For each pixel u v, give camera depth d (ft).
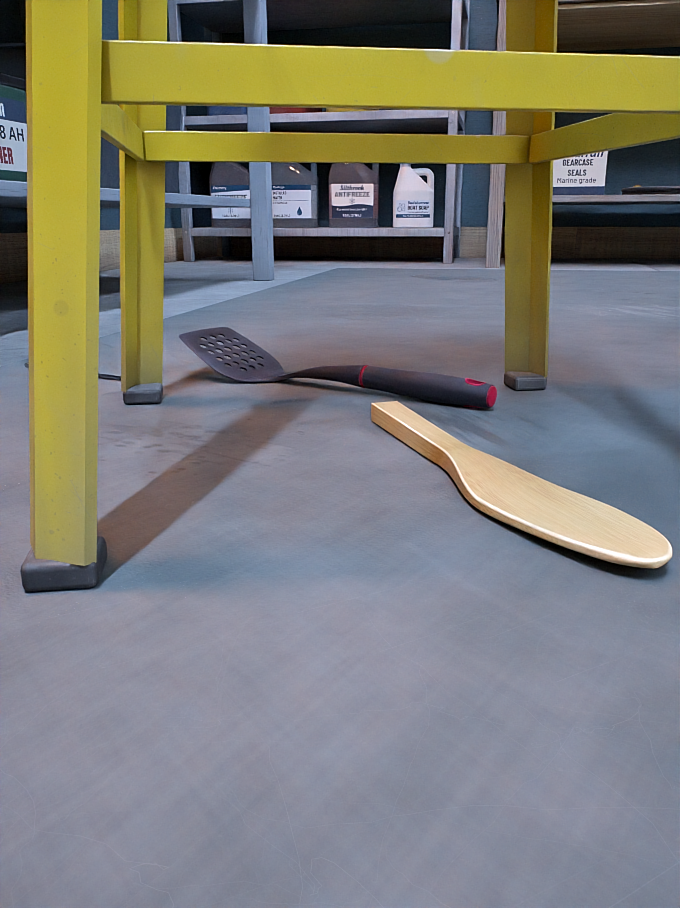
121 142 1.519
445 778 0.712
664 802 0.682
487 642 0.940
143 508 1.379
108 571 1.133
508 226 2.197
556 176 8.344
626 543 1.132
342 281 6.369
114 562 1.163
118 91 0.973
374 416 1.934
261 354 2.611
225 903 0.583
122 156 1.903
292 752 0.747
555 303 4.678
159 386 2.181
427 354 2.935
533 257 2.211
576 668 0.885
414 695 0.836
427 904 0.581
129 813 0.671
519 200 2.163
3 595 1.061
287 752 0.747
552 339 3.289
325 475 1.554
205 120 8.874
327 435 1.841
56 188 0.965
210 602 1.040
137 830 0.652
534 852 0.629
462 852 0.629
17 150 3.785
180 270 7.811
